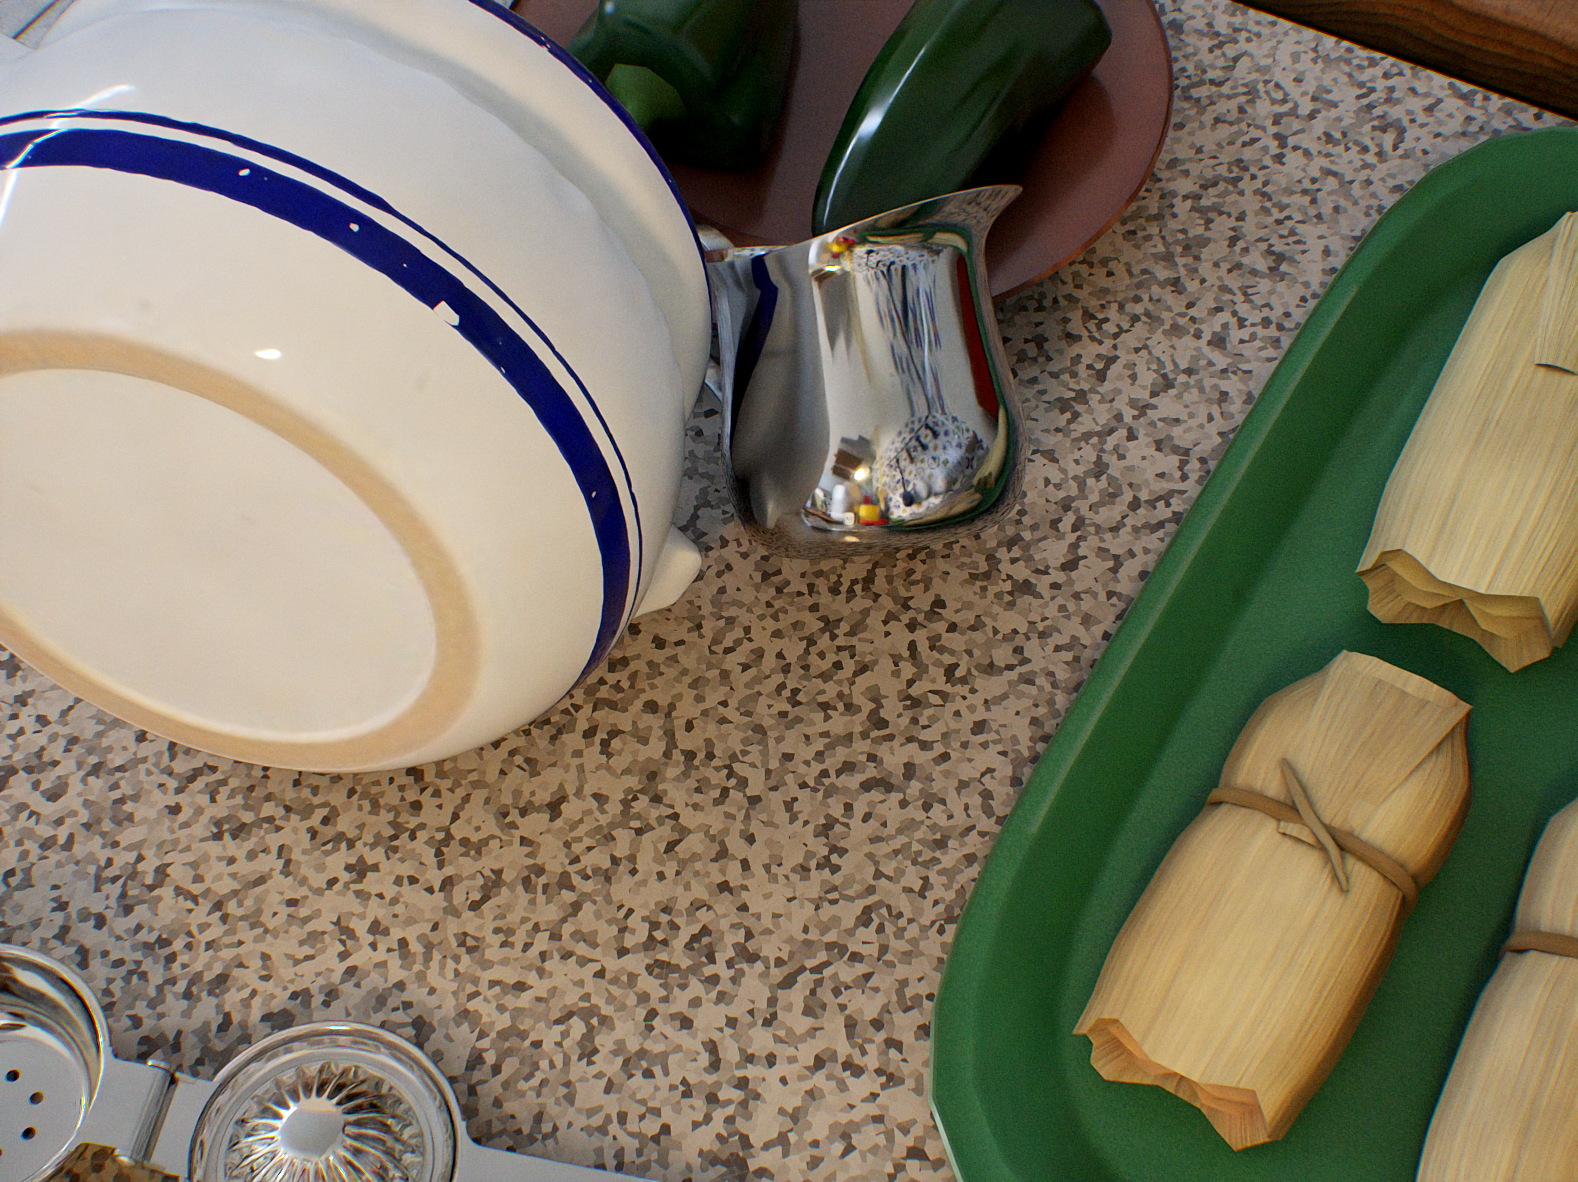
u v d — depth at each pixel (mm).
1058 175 617
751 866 522
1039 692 544
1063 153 622
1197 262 618
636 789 535
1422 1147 464
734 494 532
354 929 518
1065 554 566
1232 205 630
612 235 461
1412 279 597
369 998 508
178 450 434
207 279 408
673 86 616
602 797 534
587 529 447
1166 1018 467
